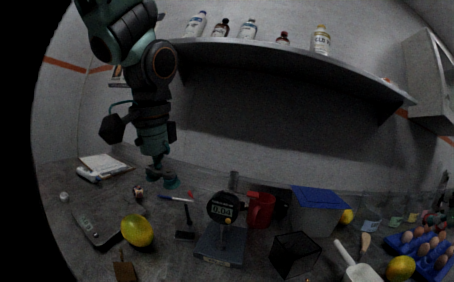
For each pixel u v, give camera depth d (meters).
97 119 0.602
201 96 0.636
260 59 0.518
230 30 0.626
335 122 0.661
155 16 0.098
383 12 0.647
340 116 0.661
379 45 0.655
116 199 0.248
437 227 0.281
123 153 0.564
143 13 0.077
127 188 0.350
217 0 0.611
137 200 0.322
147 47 0.112
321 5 0.634
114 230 0.152
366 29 0.649
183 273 0.167
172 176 0.198
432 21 0.563
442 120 0.439
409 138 0.684
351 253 0.296
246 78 0.640
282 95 0.648
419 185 0.706
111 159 0.471
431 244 0.179
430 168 0.708
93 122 0.600
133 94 0.158
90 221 0.112
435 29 0.628
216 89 0.637
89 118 0.594
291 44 0.640
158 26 0.599
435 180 0.719
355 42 0.650
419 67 0.533
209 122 0.642
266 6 0.625
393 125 0.675
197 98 0.635
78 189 0.157
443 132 0.579
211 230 0.312
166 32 0.608
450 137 0.717
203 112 0.639
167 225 0.288
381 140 0.675
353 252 0.299
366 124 0.668
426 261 0.138
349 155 0.670
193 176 0.584
